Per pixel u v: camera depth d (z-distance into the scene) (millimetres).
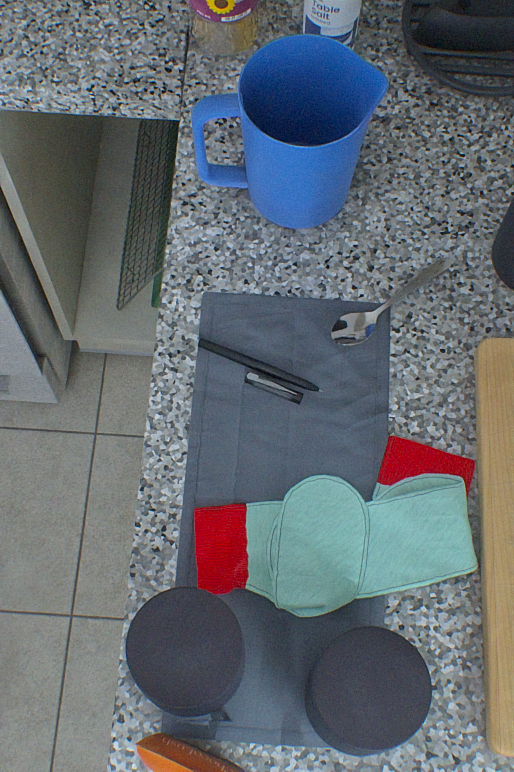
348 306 973
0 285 1458
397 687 751
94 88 1063
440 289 981
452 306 975
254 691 845
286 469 914
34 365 1658
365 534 888
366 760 827
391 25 1095
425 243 999
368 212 1011
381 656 759
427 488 905
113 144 1914
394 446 919
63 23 1092
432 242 1000
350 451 920
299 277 985
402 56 1080
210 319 967
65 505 1835
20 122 1342
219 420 930
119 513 1831
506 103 1059
